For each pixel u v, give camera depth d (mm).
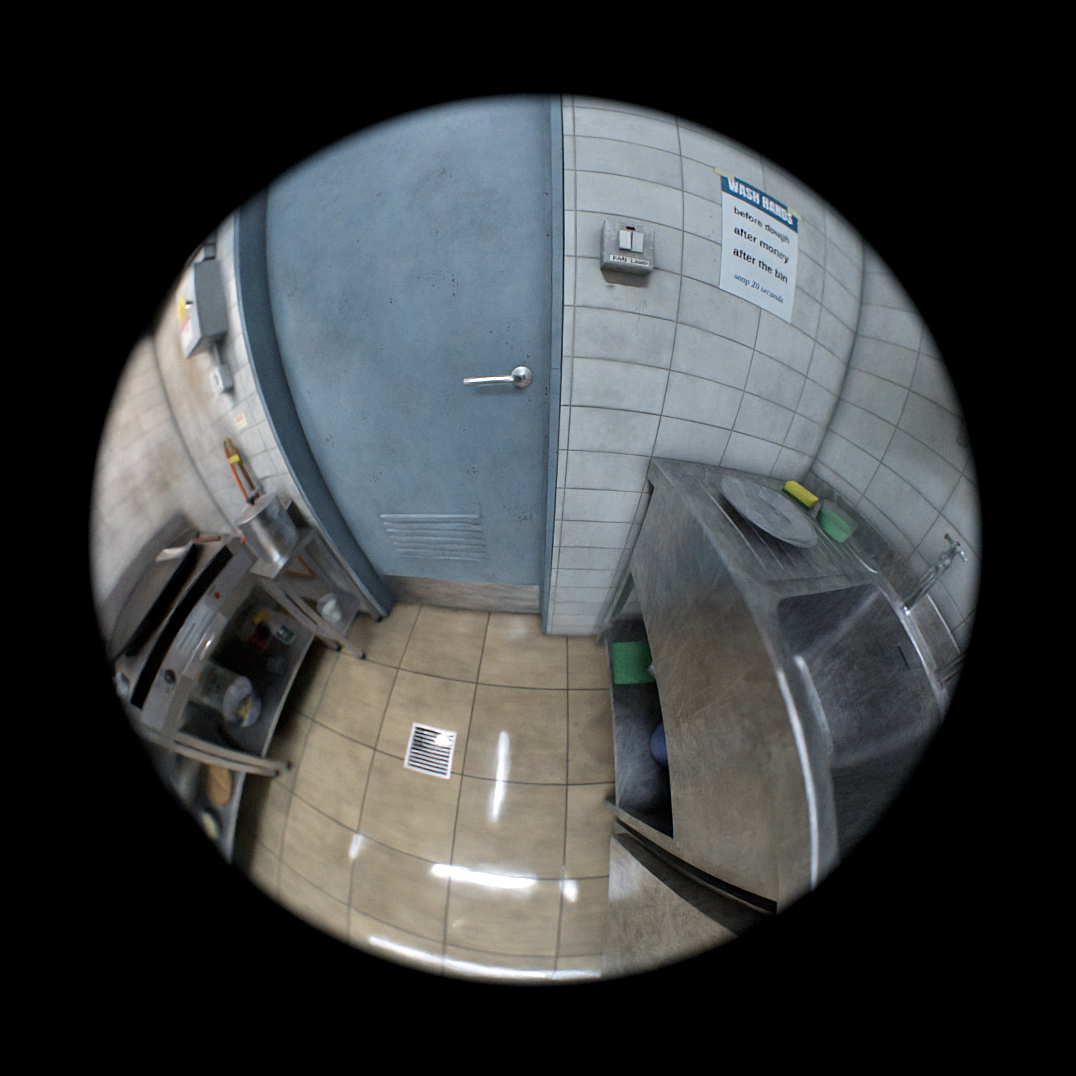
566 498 600
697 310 275
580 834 466
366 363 450
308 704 724
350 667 917
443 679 936
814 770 64
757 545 290
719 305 255
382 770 597
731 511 358
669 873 129
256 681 585
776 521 326
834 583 210
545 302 374
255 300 194
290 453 530
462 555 914
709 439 454
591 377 402
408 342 428
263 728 448
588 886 293
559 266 261
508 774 653
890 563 180
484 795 584
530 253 295
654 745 541
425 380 498
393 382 495
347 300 322
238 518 444
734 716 190
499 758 699
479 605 1172
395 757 650
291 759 496
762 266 161
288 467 546
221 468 511
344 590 1023
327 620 883
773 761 107
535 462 651
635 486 561
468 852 401
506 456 642
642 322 316
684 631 348
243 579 501
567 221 194
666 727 333
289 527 602
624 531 661
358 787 514
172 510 361
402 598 1202
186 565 445
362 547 941
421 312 380
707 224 141
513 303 377
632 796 457
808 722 100
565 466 541
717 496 395
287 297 257
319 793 433
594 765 671
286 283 224
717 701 229
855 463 274
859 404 218
